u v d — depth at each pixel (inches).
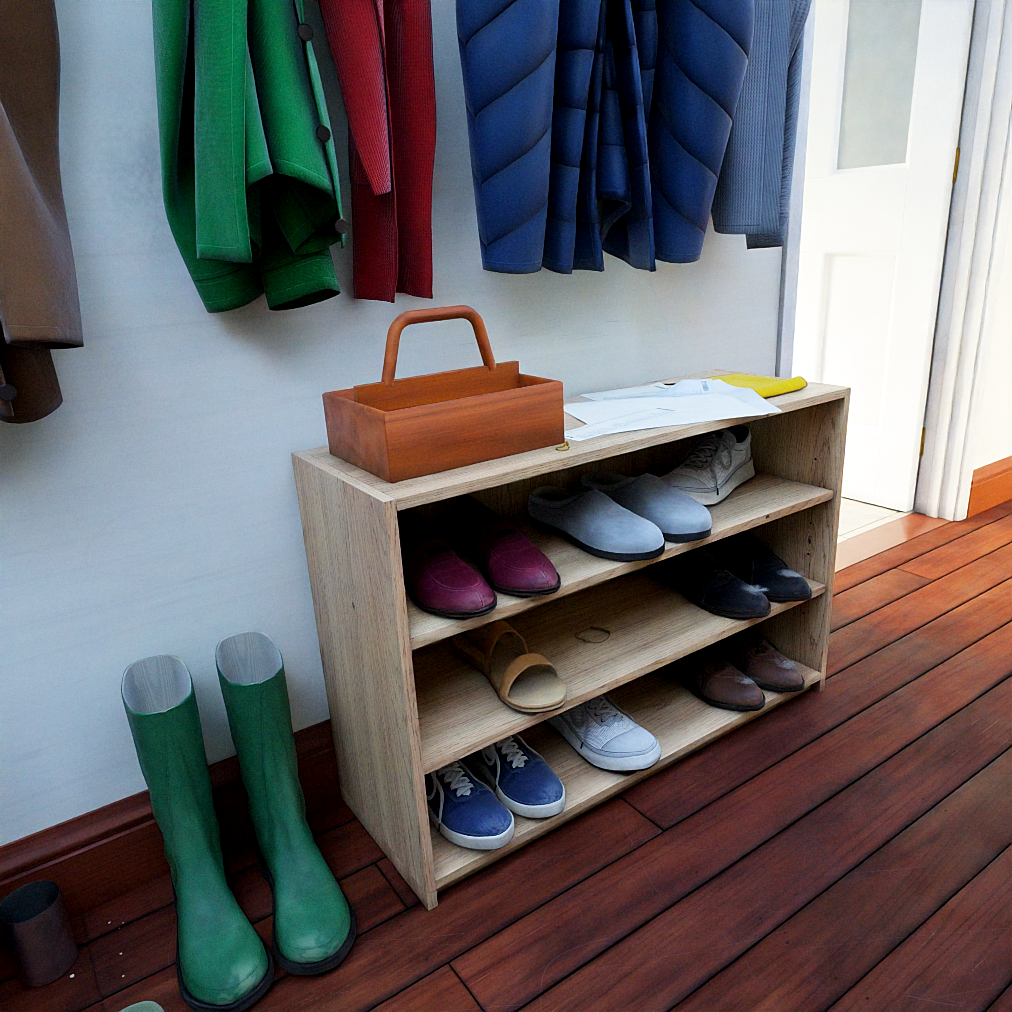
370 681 44.33
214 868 43.17
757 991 39.44
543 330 55.75
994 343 92.33
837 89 94.44
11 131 31.90
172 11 34.01
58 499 41.06
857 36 91.59
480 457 42.44
